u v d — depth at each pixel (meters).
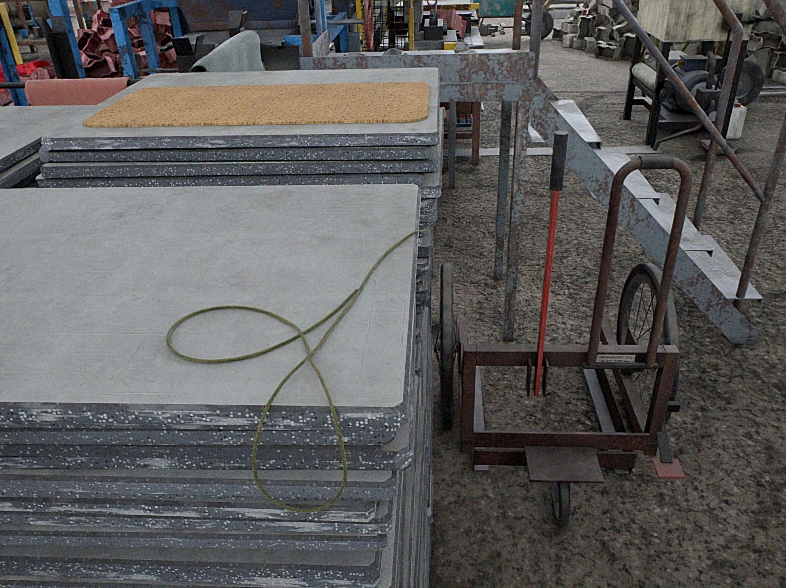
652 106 4.625
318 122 0.970
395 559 0.659
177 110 1.052
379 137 0.919
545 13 8.521
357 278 0.634
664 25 4.380
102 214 0.795
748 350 2.545
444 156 4.688
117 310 0.597
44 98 1.651
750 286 2.561
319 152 0.935
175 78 1.286
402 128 0.936
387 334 0.548
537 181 4.196
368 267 0.652
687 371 2.444
